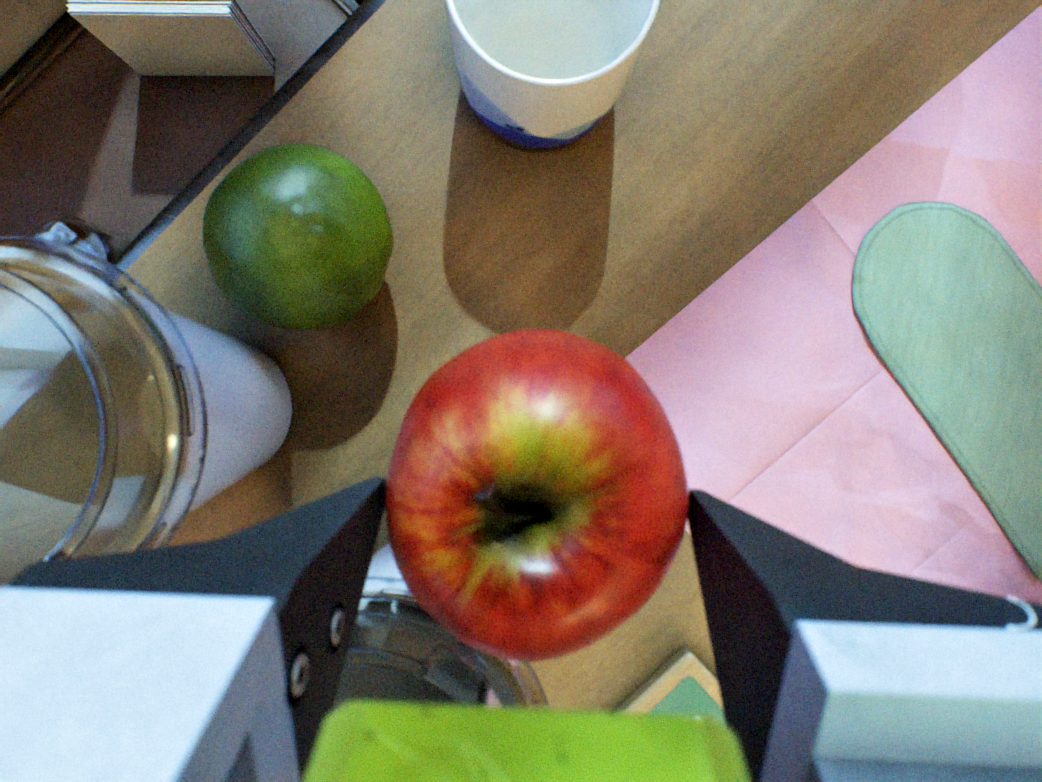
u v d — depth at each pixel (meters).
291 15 0.556
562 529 0.130
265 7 0.554
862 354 0.324
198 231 0.311
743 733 0.105
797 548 0.114
